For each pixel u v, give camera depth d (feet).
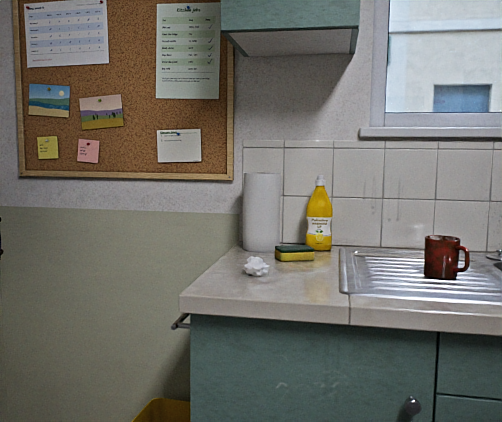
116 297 5.544
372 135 4.757
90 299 5.608
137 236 5.413
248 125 5.050
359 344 3.158
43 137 5.448
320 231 4.683
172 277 5.392
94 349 5.671
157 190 5.312
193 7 4.984
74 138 5.390
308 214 4.695
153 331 5.508
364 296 3.215
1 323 5.826
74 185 5.486
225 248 5.242
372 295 3.219
